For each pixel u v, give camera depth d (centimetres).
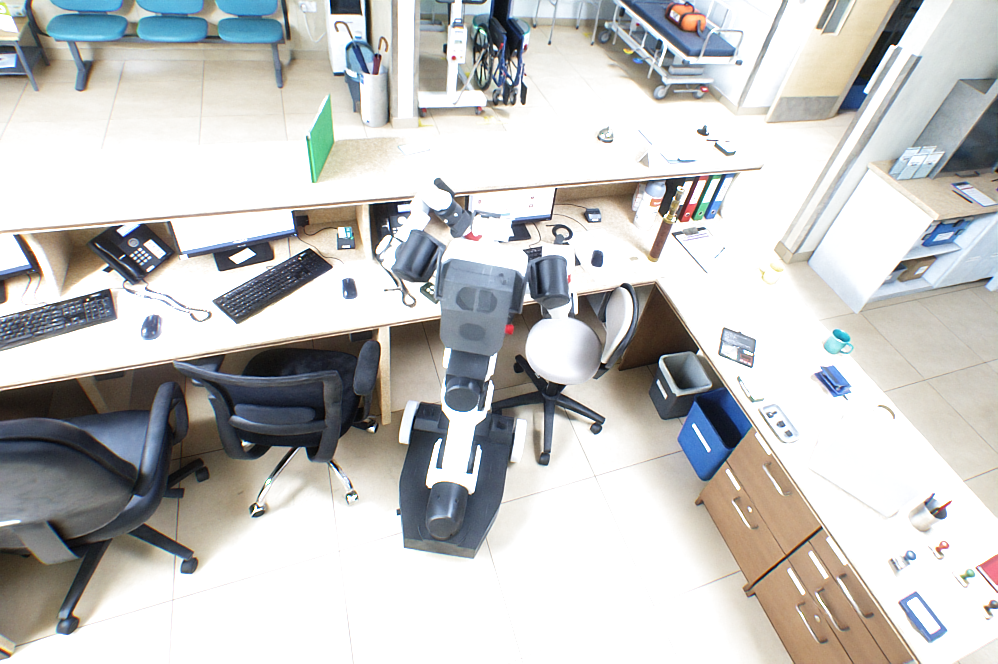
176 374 283.2
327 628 217.2
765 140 576.4
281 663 207.3
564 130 282.4
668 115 581.1
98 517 176.2
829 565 202.3
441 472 233.4
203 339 208.8
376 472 263.8
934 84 345.3
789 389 237.4
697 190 297.7
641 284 274.1
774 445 216.2
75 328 202.0
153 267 225.2
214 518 238.5
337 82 519.7
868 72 778.0
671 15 592.3
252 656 207.4
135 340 203.9
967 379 372.9
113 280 221.4
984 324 417.8
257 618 215.9
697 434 282.8
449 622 225.1
